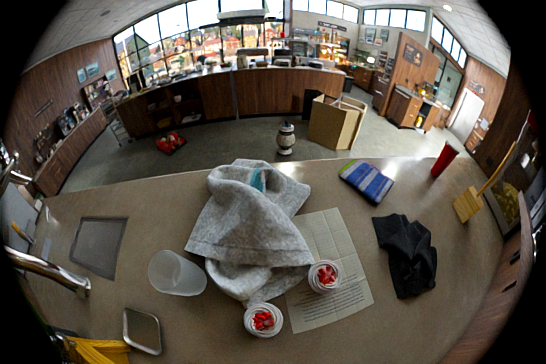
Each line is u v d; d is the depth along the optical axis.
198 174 0.455
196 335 0.183
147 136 2.449
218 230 0.302
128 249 0.281
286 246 0.281
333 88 2.237
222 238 0.283
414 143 2.353
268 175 0.363
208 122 2.551
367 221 0.347
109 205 0.364
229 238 0.280
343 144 1.986
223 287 0.227
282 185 0.358
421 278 0.213
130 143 2.363
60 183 1.469
